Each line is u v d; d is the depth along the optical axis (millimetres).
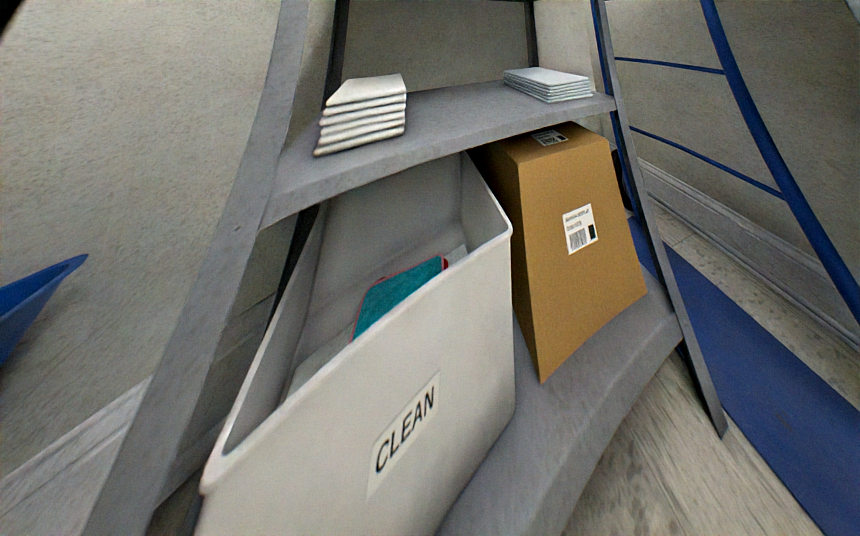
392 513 369
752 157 782
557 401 455
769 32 747
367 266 610
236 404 341
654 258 612
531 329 480
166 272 556
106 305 535
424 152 394
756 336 667
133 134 559
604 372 483
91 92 552
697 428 546
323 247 584
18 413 512
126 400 535
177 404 281
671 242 831
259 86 631
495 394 430
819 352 683
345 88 475
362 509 357
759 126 623
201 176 579
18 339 457
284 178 345
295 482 334
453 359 407
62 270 480
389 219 642
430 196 694
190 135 581
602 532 467
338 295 580
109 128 552
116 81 562
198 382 285
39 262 521
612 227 585
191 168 576
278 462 329
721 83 819
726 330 662
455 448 401
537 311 480
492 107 577
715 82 829
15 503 504
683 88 896
